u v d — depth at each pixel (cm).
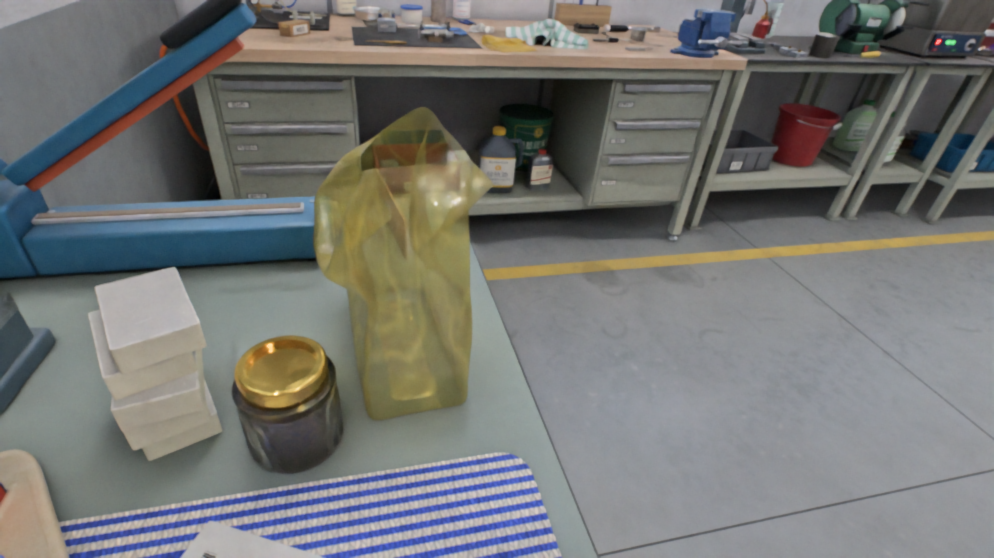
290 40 170.5
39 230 59.7
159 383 40.0
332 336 56.9
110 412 46.6
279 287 63.5
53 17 119.7
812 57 222.6
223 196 184.1
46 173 57.9
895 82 238.3
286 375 40.2
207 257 64.4
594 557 38.8
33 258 59.5
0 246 57.9
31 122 108.3
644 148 214.8
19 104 104.9
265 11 207.1
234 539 37.6
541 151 223.6
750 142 269.0
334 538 38.2
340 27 195.2
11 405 46.5
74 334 54.4
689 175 226.8
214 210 64.9
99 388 48.7
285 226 64.6
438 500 41.3
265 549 37.2
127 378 38.2
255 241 64.7
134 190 155.3
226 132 173.7
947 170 275.7
